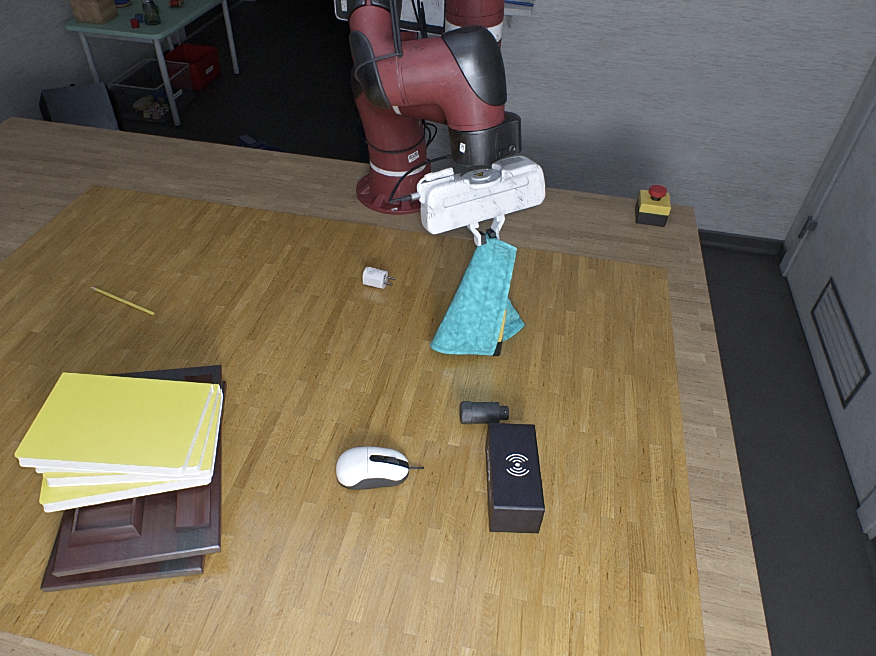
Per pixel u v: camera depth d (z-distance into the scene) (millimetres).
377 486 949
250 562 864
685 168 2602
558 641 799
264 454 994
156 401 888
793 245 2588
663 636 807
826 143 2421
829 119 2362
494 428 960
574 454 1010
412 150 1449
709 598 849
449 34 849
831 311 2208
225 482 955
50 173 1602
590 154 2648
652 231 1486
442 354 1166
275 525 905
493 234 1021
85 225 1434
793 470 1936
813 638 1571
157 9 3334
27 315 1211
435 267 1356
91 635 789
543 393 1103
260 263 1350
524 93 2537
